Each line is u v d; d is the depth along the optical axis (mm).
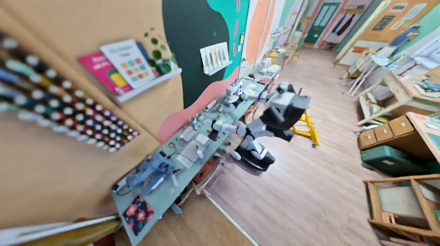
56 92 377
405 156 1275
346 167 1541
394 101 2010
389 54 2440
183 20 732
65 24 383
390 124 1432
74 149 561
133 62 599
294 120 720
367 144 1594
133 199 823
